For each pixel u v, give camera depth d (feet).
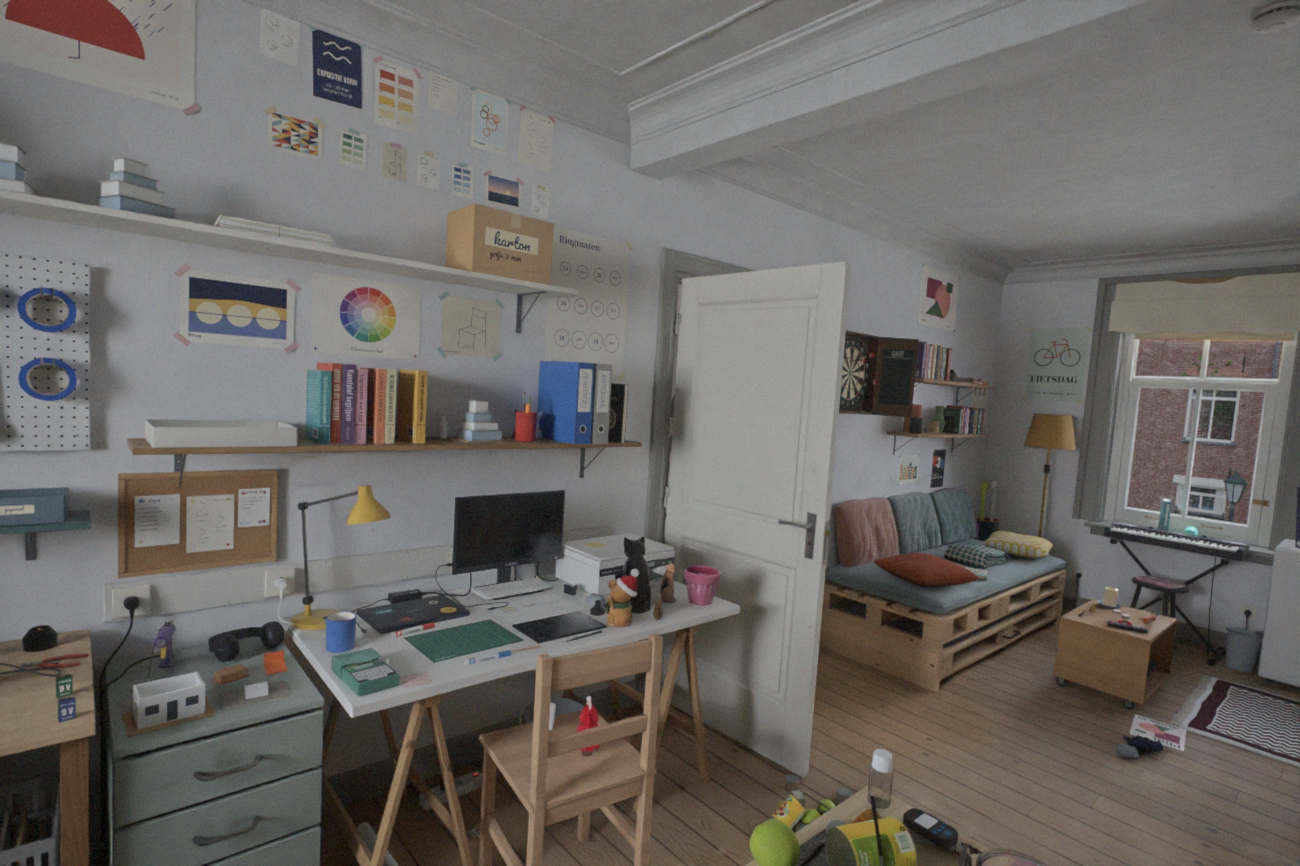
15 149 5.078
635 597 7.907
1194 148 9.254
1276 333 14.443
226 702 5.478
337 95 6.989
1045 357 17.682
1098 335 16.672
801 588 8.847
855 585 13.058
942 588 12.571
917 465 16.225
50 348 5.664
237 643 6.231
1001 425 18.529
